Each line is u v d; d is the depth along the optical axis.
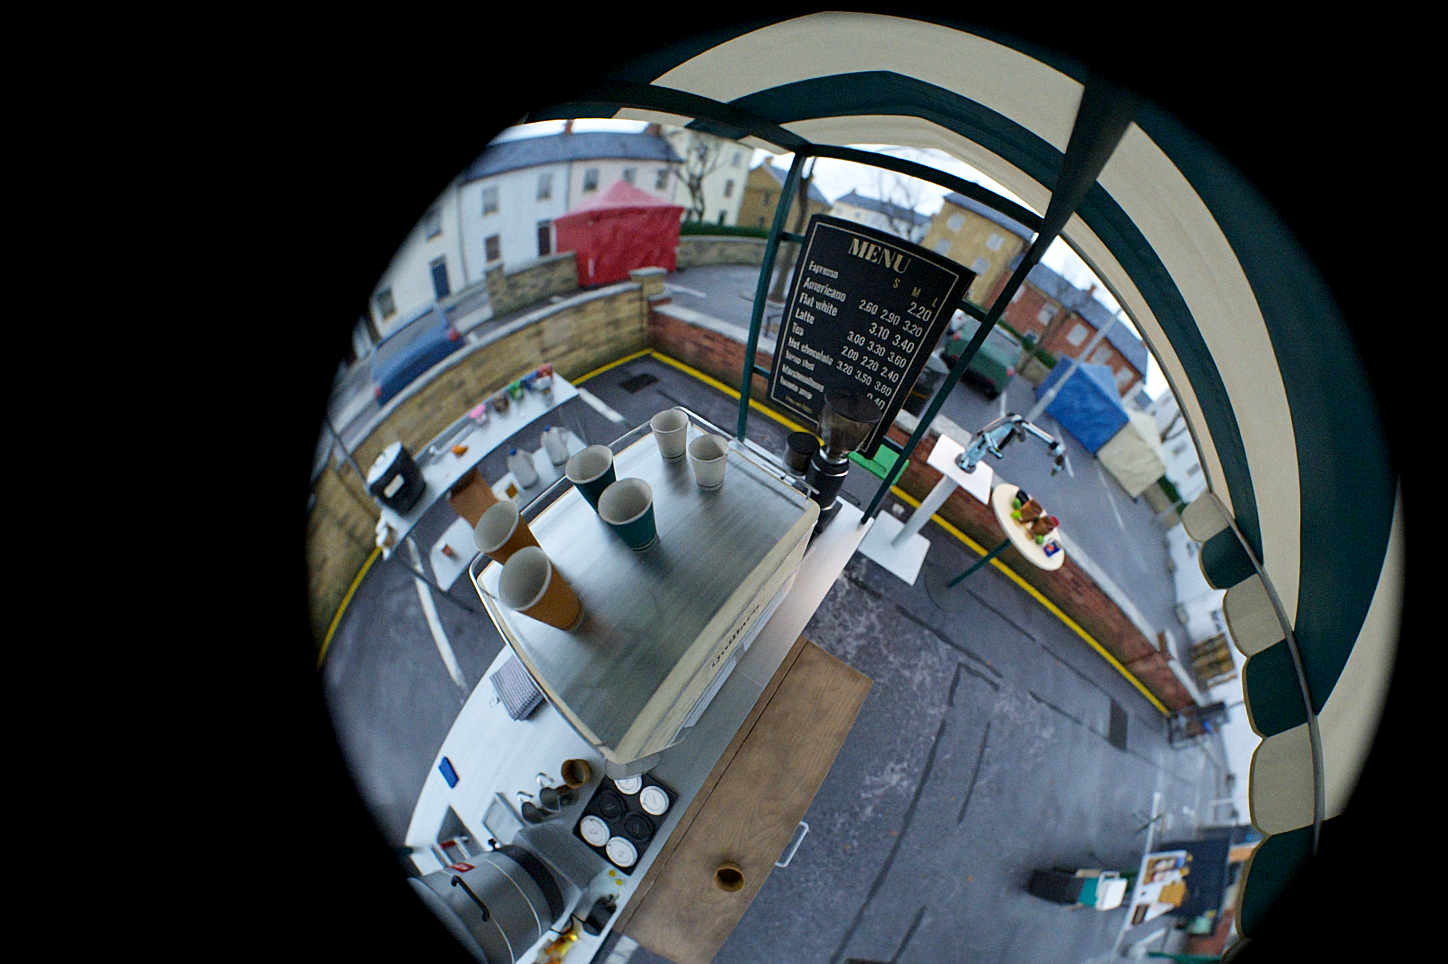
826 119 0.194
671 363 2.816
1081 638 2.907
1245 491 0.274
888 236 0.500
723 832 0.558
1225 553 0.406
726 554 0.483
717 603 0.436
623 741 0.281
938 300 0.594
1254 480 0.218
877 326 0.717
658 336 2.731
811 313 0.754
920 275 0.559
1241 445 0.222
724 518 0.516
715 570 0.461
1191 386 0.317
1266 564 0.255
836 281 0.649
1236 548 0.372
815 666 0.923
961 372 0.698
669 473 0.519
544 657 0.277
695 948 0.290
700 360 2.814
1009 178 0.252
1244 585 0.322
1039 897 1.093
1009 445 4.991
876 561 2.396
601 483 0.363
